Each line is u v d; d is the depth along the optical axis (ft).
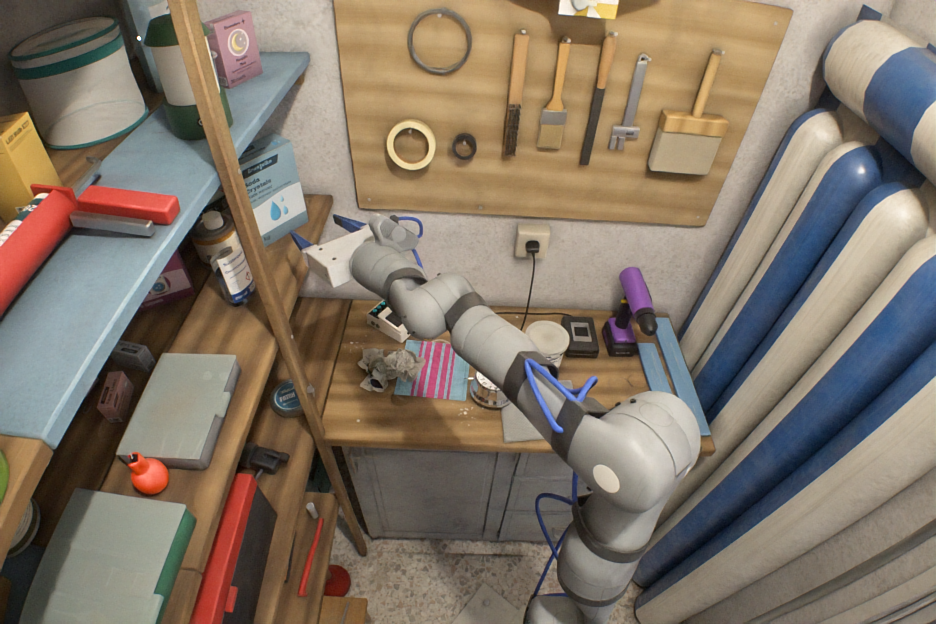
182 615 1.813
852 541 3.060
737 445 3.946
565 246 4.282
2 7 1.829
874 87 2.399
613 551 1.706
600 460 1.434
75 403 1.259
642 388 4.198
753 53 3.005
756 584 4.117
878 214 2.457
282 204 3.365
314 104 3.373
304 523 4.390
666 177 3.713
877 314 2.430
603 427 1.437
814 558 3.421
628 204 3.898
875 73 2.383
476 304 1.962
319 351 4.292
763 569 3.433
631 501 1.399
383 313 4.383
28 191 1.658
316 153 3.652
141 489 2.055
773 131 3.453
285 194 3.346
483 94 3.272
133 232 1.661
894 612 2.744
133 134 2.250
